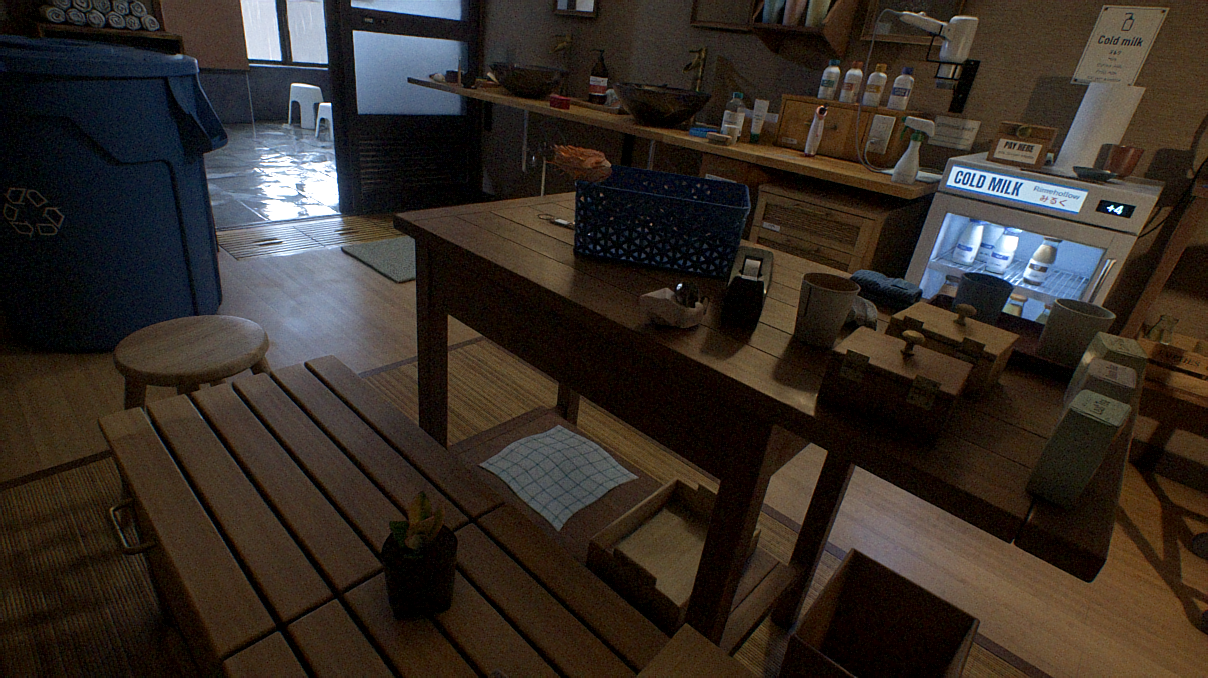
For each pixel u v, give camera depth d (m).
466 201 4.014
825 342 0.745
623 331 0.746
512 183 3.755
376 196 3.525
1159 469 1.917
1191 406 1.833
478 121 3.790
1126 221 1.449
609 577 1.051
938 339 0.676
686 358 0.688
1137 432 1.938
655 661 0.555
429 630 0.674
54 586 1.149
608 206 0.920
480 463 1.301
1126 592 1.441
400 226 1.057
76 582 1.162
